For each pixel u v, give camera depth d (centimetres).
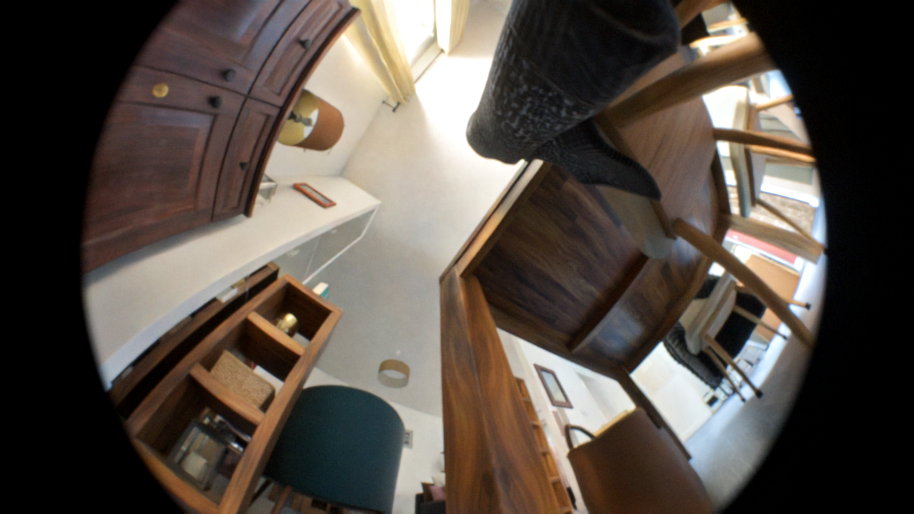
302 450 45.1
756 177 22.7
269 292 66.4
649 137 20.5
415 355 312.5
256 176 53.6
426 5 103.3
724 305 42.7
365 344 299.6
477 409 19.8
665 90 9.2
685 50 31.7
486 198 235.6
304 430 52.9
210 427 20.5
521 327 65.4
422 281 266.5
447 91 189.9
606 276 67.3
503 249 60.4
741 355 67.1
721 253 16.7
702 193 57.8
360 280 260.3
